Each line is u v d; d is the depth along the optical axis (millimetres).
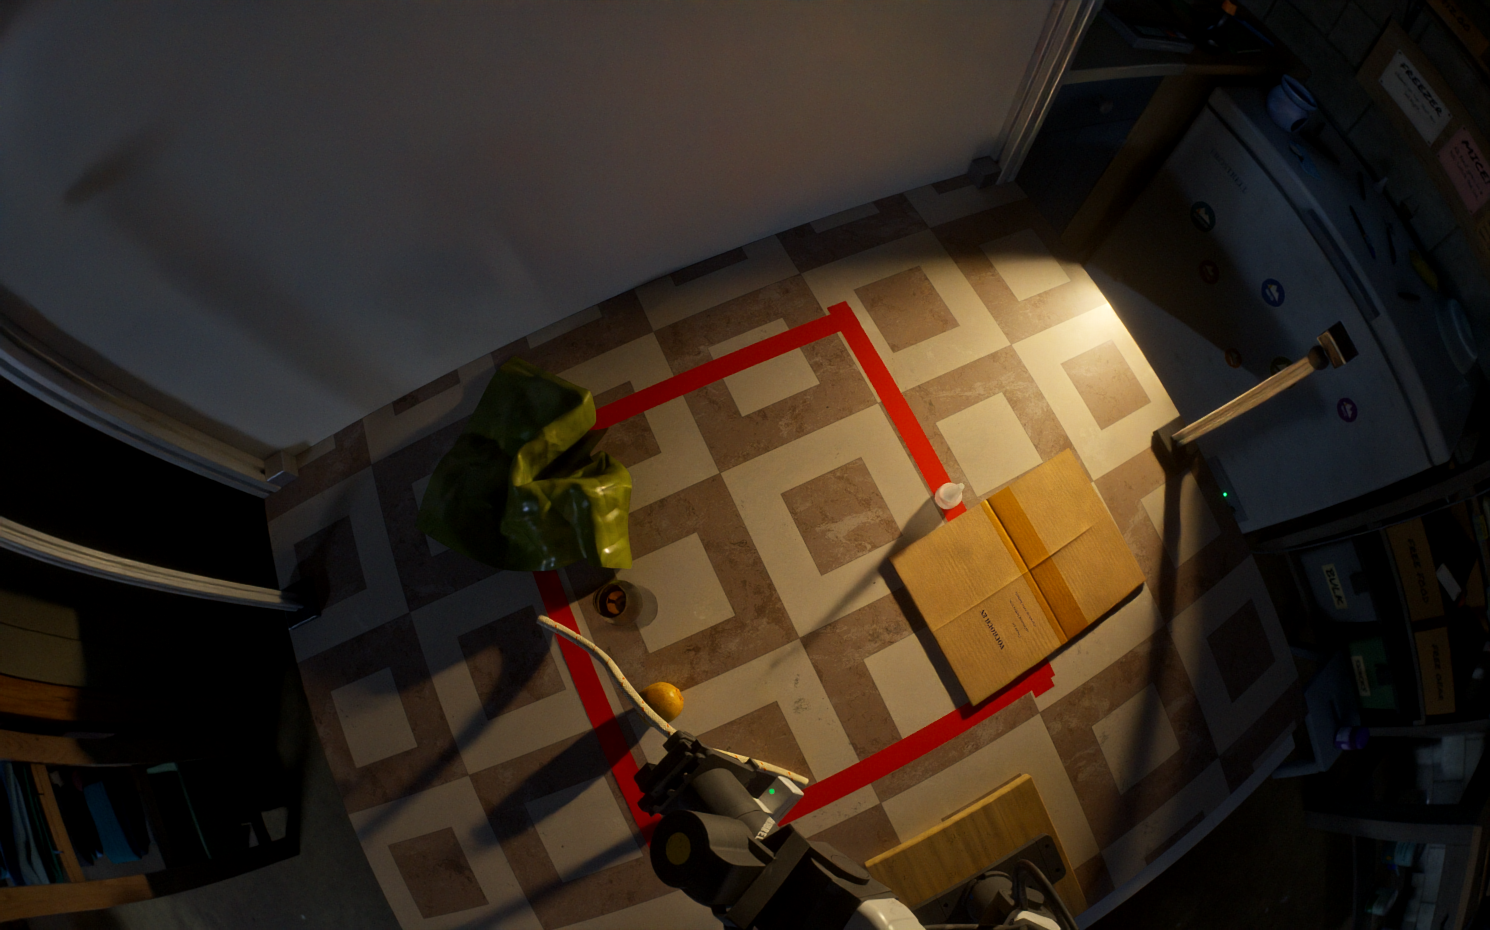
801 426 739
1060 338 774
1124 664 646
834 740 633
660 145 578
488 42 379
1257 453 1203
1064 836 588
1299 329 950
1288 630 1341
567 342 777
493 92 427
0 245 162
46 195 189
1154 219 1238
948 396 749
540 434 656
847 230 825
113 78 174
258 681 1335
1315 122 858
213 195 345
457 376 766
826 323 780
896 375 758
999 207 841
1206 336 1240
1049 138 973
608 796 615
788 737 635
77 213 237
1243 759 597
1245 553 681
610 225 661
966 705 640
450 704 643
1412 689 907
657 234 715
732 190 697
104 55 148
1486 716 504
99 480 974
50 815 392
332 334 583
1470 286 648
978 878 556
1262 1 874
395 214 491
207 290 421
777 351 768
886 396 749
